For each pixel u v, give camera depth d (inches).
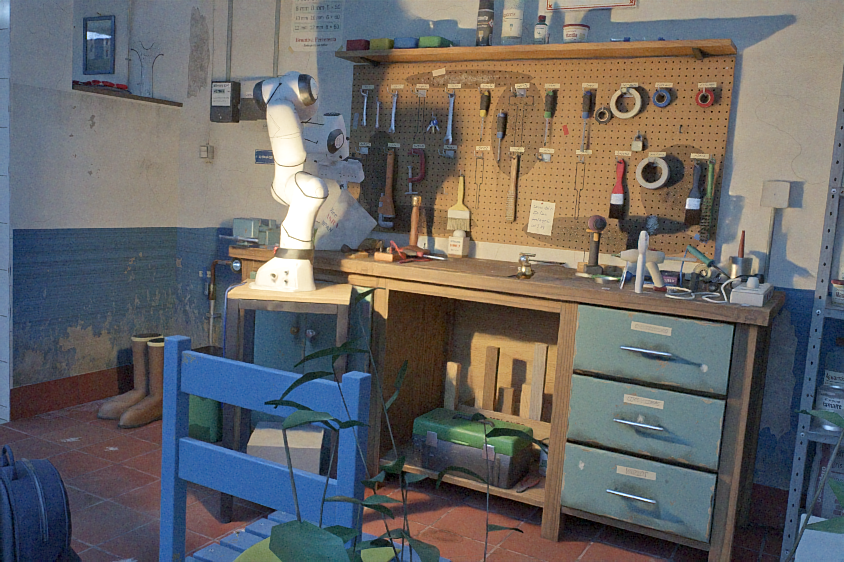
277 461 101.75
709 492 90.35
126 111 147.69
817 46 102.86
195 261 160.50
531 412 118.08
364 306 111.71
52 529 69.47
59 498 70.64
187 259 161.57
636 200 115.01
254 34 148.57
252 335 110.84
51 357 139.56
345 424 33.62
